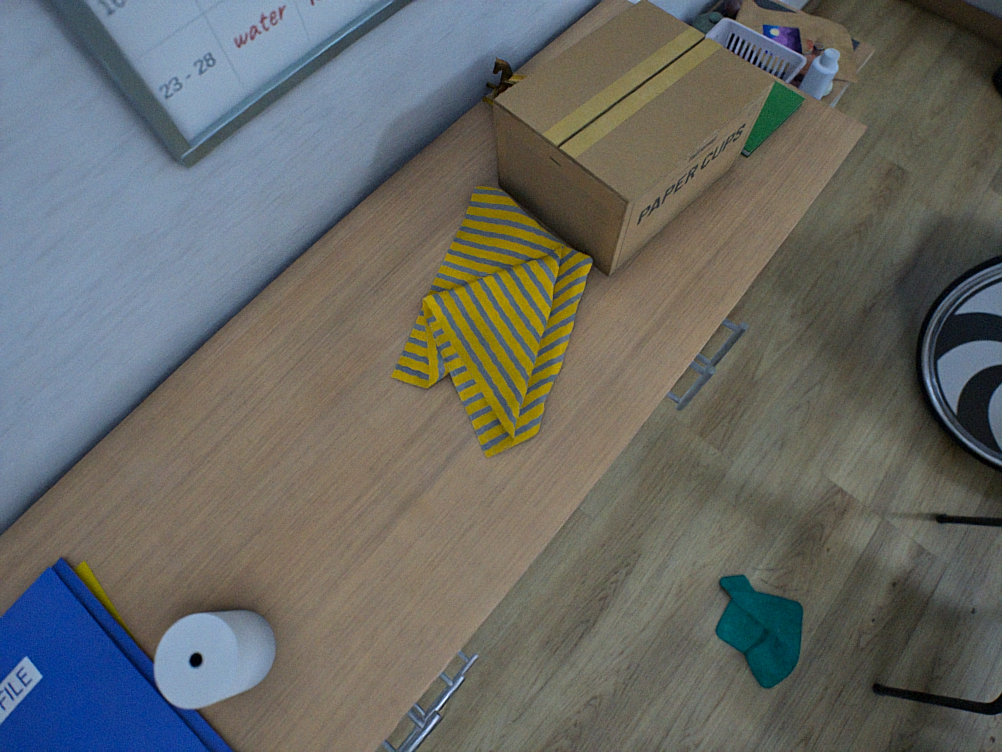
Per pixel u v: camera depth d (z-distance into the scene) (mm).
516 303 663
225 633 473
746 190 736
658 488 1470
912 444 1492
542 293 662
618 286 684
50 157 419
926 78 2024
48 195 435
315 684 526
